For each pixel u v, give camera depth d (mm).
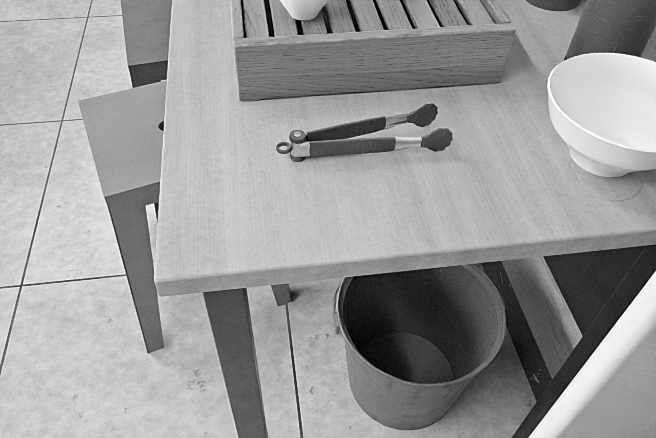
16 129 1682
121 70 1888
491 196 541
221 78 656
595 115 595
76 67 1894
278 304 1295
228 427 1115
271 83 615
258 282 491
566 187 552
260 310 1292
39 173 1564
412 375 1192
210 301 554
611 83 590
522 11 772
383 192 542
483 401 1162
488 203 535
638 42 611
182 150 574
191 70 665
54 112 1737
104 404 1140
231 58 683
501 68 645
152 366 1196
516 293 1211
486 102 637
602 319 766
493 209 530
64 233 1427
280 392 1165
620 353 316
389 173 559
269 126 602
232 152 574
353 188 544
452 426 1127
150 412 1132
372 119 575
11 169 1572
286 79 614
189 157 568
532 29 742
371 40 594
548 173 564
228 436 1104
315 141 551
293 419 1129
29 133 1672
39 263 1364
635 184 556
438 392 941
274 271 483
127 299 1303
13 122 1702
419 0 660
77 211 1476
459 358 1163
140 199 946
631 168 509
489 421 1135
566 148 589
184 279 474
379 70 623
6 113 1729
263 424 795
